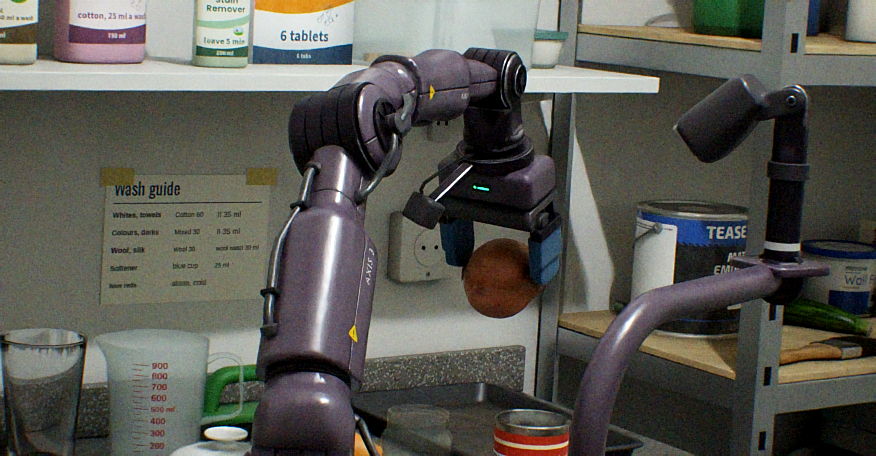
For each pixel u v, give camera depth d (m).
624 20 2.515
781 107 1.504
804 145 1.511
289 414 1.219
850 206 2.811
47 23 2.060
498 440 1.876
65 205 2.104
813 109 2.738
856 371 2.266
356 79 1.410
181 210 2.184
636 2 2.522
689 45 2.244
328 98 1.375
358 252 1.311
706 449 2.717
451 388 2.386
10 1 1.844
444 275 2.375
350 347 1.272
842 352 2.299
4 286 2.077
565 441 1.875
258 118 2.225
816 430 2.841
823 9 2.719
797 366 2.255
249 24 2.076
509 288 1.720
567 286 2.527
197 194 2.192
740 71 2.175
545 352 2.489
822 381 2.234
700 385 2.249
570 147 2.478
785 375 2.201
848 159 2.794
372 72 1.424
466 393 2.397
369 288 1.314
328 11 2.125
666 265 2.380
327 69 2.058
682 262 2.371
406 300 2.383
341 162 1.353
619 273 2.575
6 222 2.068
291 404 1.221
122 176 2.135
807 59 2.142
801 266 1.512
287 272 1.288
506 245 1.735
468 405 2.388
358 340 1.284
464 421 2.305
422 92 1.477
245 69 1.986
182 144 2.174
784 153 1.512
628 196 2.564
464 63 1.555
